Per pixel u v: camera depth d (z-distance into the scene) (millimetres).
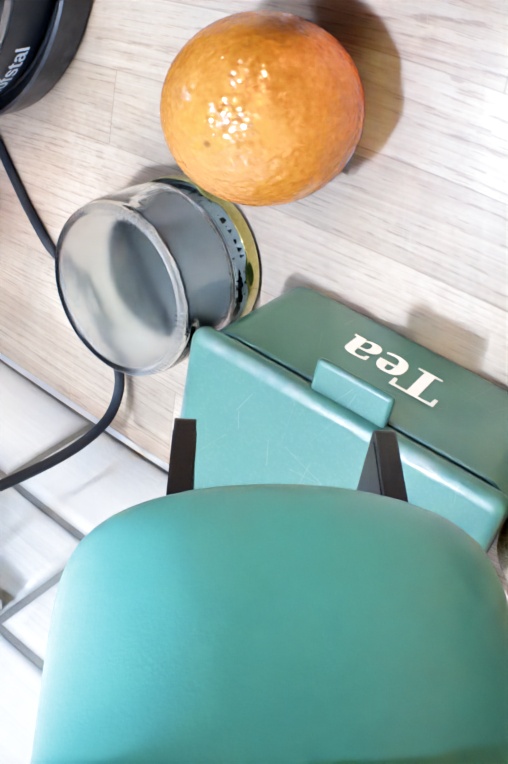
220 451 316
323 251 339
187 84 252
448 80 272
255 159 255
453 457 265
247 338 303
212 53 248
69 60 377
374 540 104
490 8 249
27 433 470
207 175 268
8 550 391
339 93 253
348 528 105
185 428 138
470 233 294
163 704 84
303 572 98
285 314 322
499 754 83
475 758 80
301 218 339
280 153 254
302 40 248
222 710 83
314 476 291
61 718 89
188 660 89
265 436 298
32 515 415
